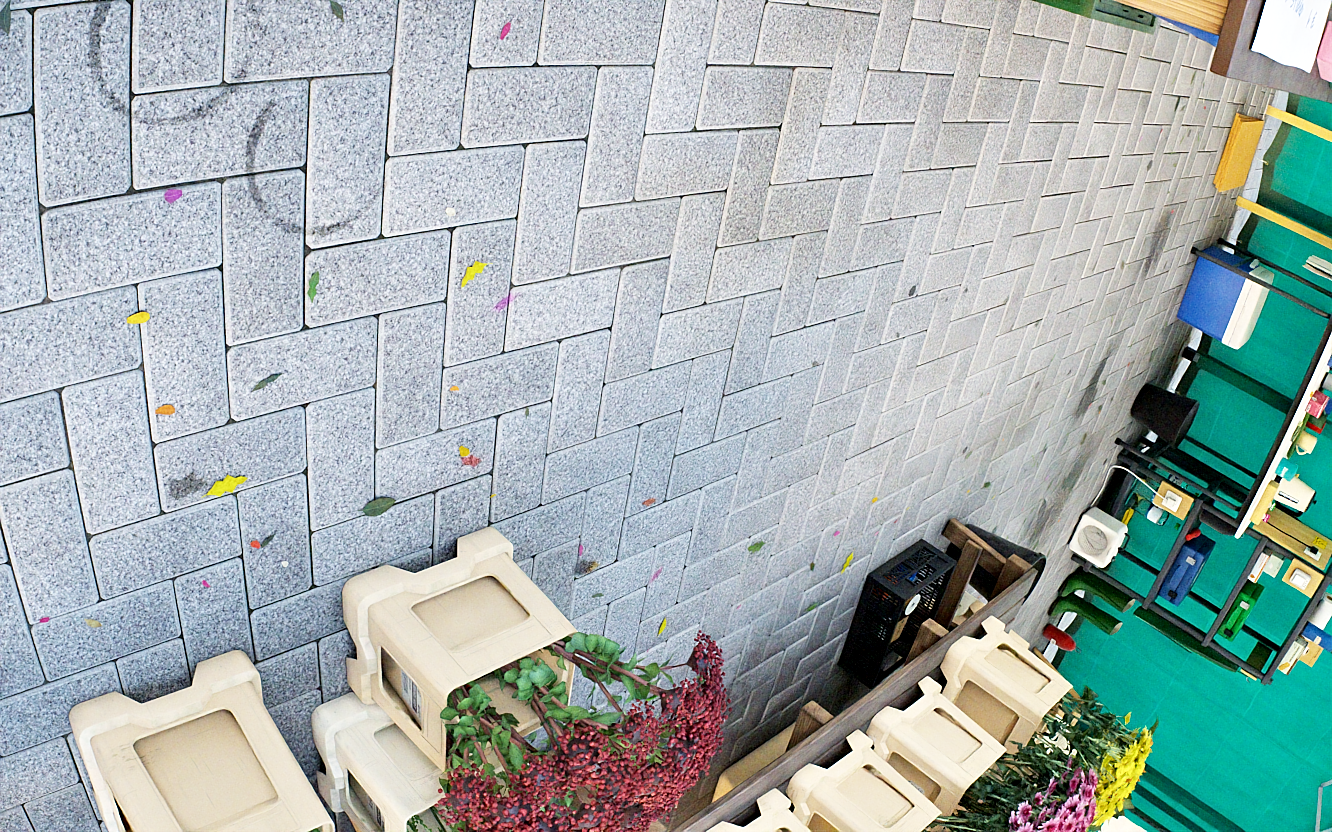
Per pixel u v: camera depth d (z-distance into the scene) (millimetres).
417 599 1485
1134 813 5112
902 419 2602
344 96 1096
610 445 1779
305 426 1294
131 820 1109
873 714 2497
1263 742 4871
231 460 1226
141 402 1093
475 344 1436
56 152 878
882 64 1792
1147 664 5360
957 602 3259
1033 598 4817
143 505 1157
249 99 1014
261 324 1166
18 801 1181
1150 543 5174
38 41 806
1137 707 5445
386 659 1530
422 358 1378
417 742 1475
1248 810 4990
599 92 1366
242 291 1125
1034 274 2788
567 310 1537
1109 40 2448
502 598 1558
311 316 1215
